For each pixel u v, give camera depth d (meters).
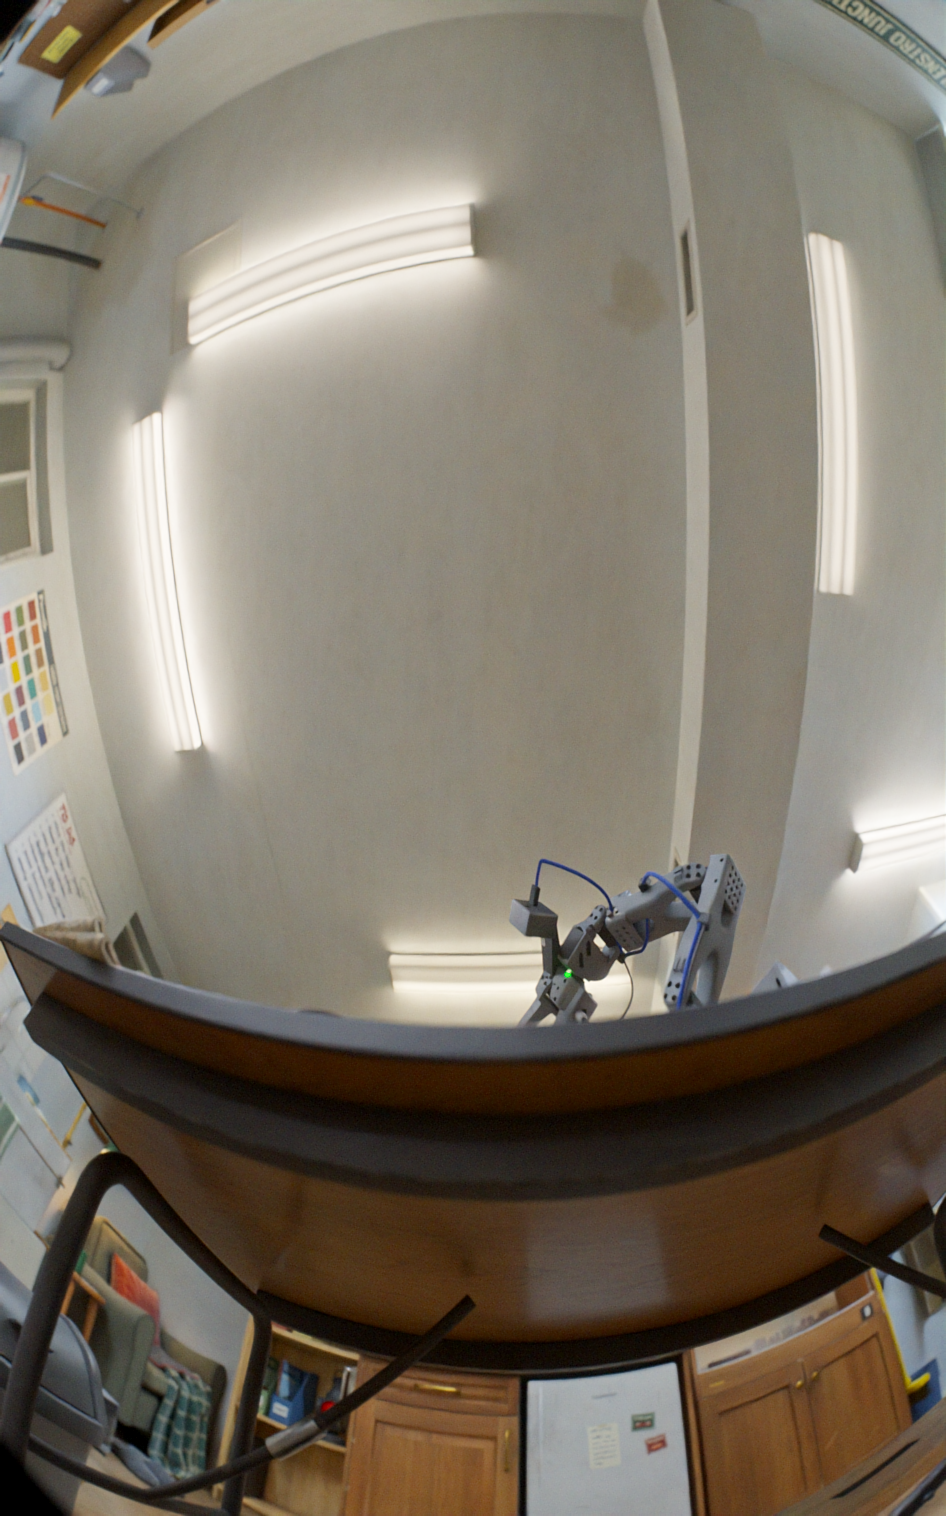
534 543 1.633
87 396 1.346
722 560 1.419
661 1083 0.213
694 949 0.389
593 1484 0.657
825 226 1.147
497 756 1.882
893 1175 0.305
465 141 1.144
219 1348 1.162
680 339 1.384
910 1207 0.373
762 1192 0.269
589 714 1.823
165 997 0.216
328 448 1.523
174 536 1.598
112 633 1.720
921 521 1.503
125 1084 0.199
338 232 1.254
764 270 1.099
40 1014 0.215
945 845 1.943
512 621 1.720
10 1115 0.626
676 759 1.874
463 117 1.104
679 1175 0.188
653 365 1.421
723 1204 0.270
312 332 1.380
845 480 1.433
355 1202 0.269
